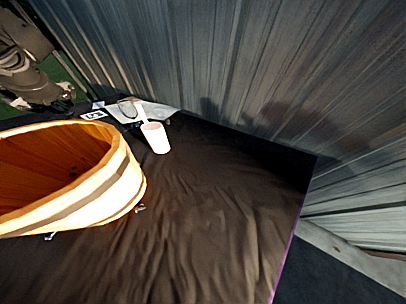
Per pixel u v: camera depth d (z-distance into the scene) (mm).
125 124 580
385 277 768
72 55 1240
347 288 733
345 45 307
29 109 287
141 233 254
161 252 232
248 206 296
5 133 212
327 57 335
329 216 787
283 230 259
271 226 265
